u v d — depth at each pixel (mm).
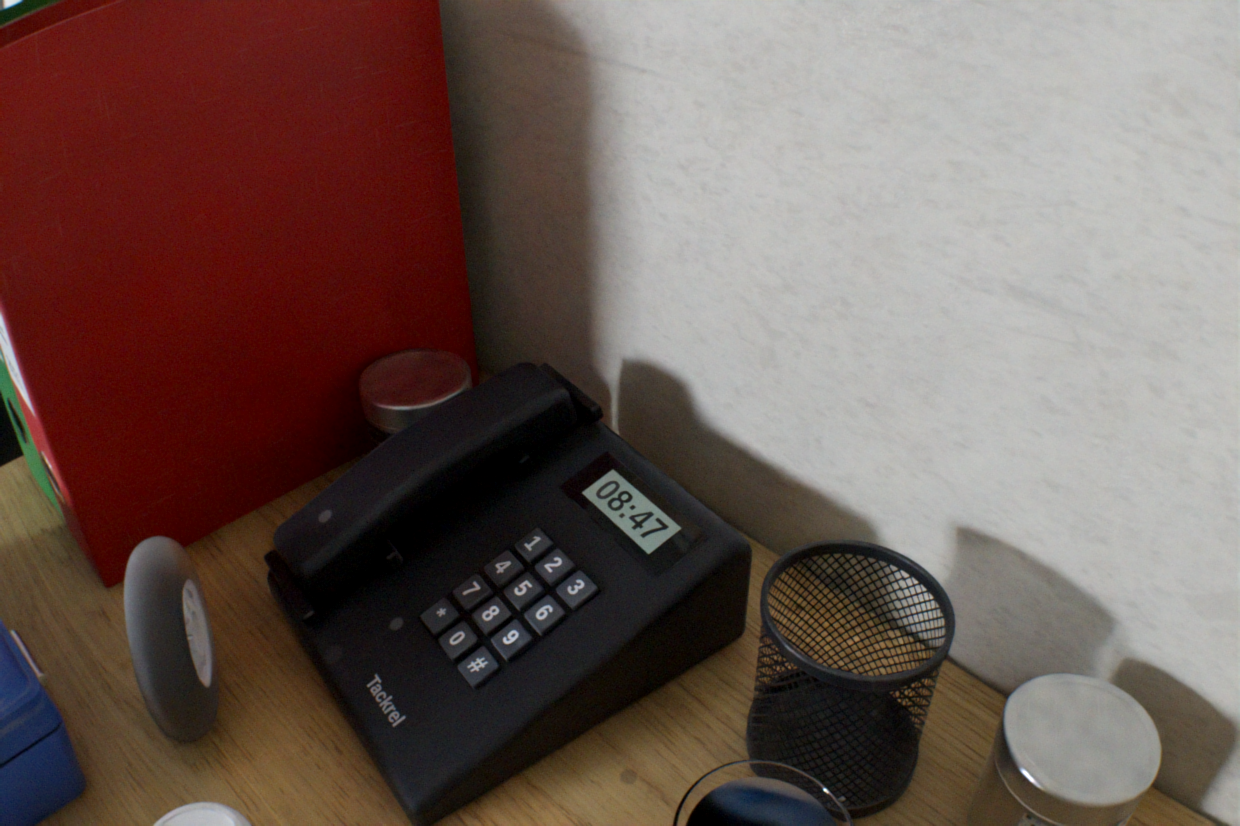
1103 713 398
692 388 585
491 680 461
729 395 563
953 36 379
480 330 741
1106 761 378
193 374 548
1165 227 348
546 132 587
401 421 589
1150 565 409
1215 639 396
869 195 439
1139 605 421
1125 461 399
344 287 600
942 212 416
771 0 434
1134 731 389
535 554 504
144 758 464
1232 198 322
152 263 504
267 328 572
